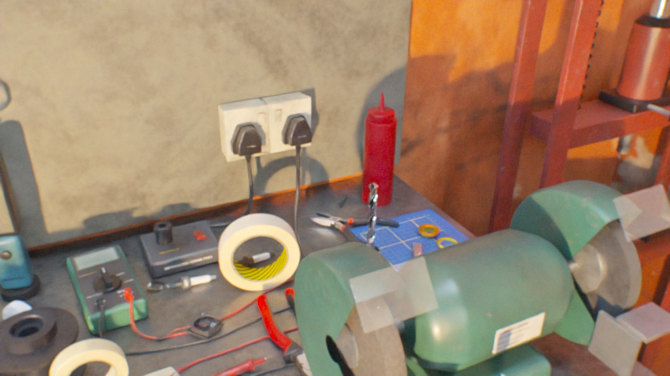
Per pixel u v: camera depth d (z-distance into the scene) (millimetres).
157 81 886
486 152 1329
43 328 675
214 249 914
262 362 738
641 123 1066
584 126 1000
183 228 961
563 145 974
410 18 1089
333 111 1049
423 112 1198
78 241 979
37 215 892
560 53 1300
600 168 1545
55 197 893
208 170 989
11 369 641
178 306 839
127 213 957
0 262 819
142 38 850
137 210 962
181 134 940
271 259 940
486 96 1256
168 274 903
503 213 1138
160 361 747
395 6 1014
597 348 674
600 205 644
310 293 603
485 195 1390
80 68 830
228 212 1064
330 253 565
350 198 1111
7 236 811
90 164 895
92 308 781
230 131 934
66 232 924
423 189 1291
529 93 1030
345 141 1089
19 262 826
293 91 996
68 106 845
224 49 912
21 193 868
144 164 934
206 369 736
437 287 583
